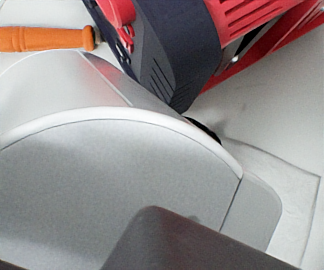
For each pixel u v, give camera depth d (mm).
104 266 59
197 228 58
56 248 110
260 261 59
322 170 537
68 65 182
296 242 523
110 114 106
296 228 525
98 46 534
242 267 55
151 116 108
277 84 545
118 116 106
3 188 103
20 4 533
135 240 53
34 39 502
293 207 527
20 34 499
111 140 107
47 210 107
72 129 104
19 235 107
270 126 538
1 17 529
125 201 112
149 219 55
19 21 530
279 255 520
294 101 544
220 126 534
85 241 112
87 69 173
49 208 107
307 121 542
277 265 61
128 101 117
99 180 109
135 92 137
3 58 524
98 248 113
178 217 58
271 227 125
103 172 109
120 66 533
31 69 190
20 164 103
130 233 56
